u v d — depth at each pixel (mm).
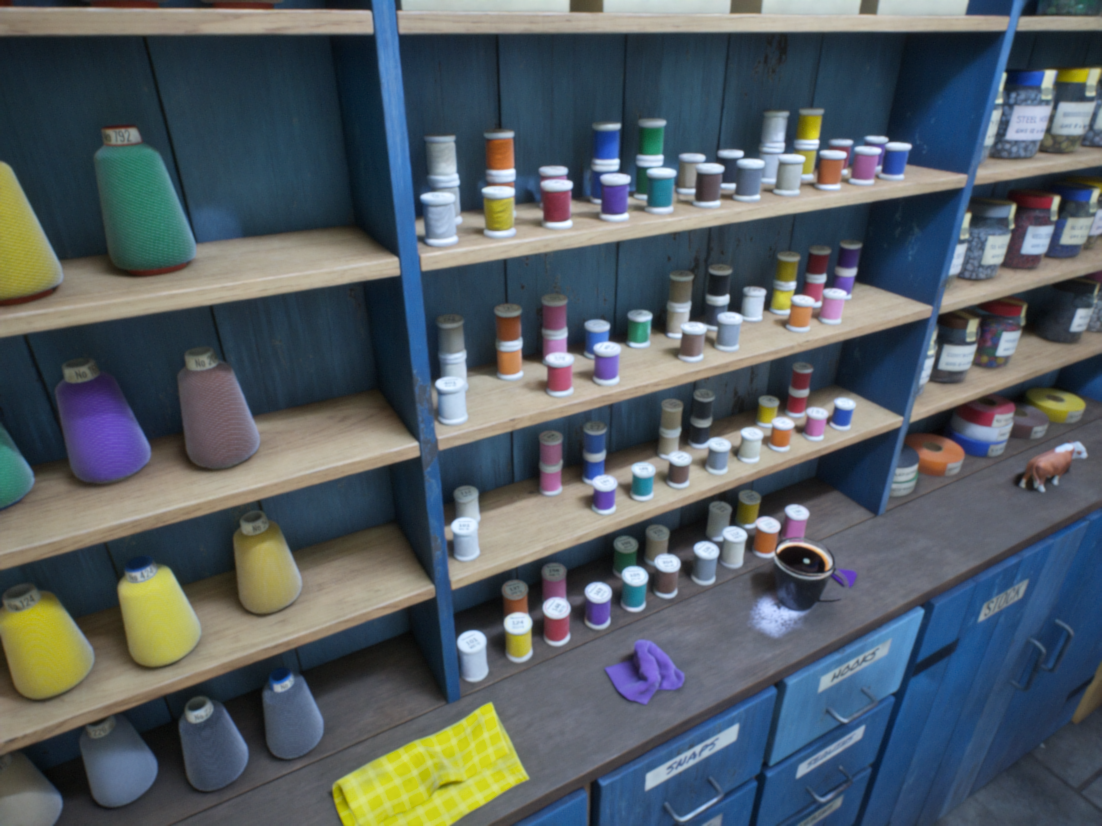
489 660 961
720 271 931
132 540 757
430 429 712
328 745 848
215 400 637
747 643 987
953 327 1208
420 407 696
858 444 1243
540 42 749
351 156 685
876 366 1172
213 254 633
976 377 1278
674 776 911
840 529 1211
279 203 689
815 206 848
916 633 1107
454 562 838
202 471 667
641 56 812
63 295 536
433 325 825
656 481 987
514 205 752
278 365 755
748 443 1013
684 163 842
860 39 960
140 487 644
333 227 718
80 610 761
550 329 845
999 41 895
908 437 1420
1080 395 1651
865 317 1018
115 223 553
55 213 606
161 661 689
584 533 888
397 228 611
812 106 969
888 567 1126
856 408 1175
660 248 941
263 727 870
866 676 1081
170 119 618
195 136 632
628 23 635
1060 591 1364
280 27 508
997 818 1701
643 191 824
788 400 1148
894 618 1069
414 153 732
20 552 570
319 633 750
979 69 923
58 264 538
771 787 1080
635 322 905
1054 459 1283
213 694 889
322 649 944
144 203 552
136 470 653
